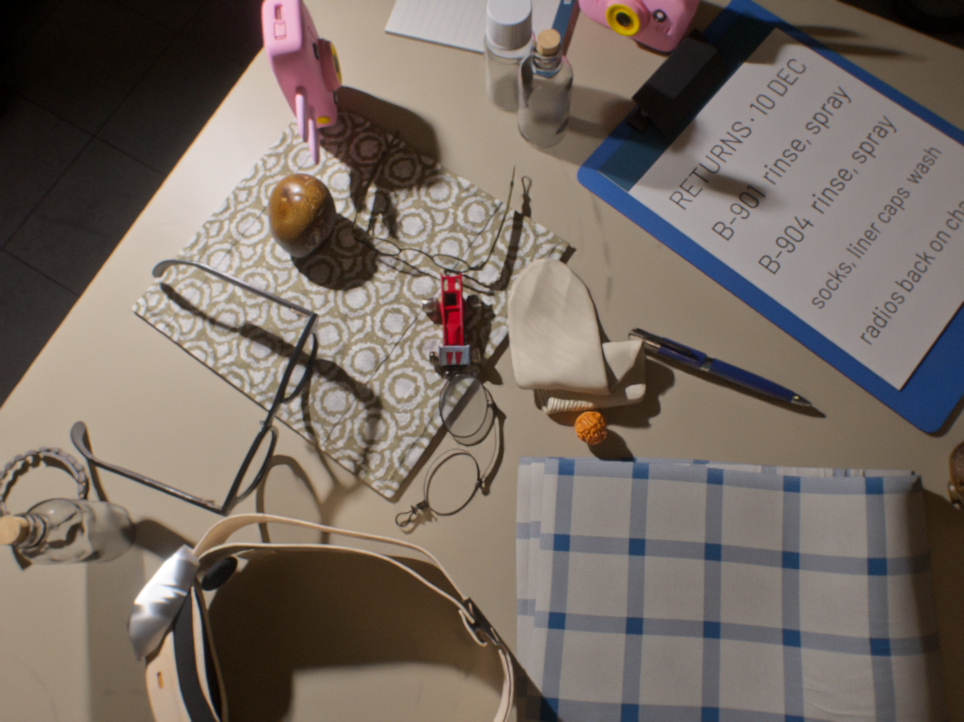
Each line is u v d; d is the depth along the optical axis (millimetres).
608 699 415
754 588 431
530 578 438
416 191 516
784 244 497
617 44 553
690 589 432
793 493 443
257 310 494
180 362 489
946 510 447
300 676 431
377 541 443
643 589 433
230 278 455
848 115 524
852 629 410
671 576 434
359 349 484
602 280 498
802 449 461
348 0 572
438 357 473
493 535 451
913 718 392
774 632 423
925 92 533
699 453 462
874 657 401
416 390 475
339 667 431
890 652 401
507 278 495
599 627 426
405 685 428
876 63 541
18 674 435
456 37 553
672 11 504
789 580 431
